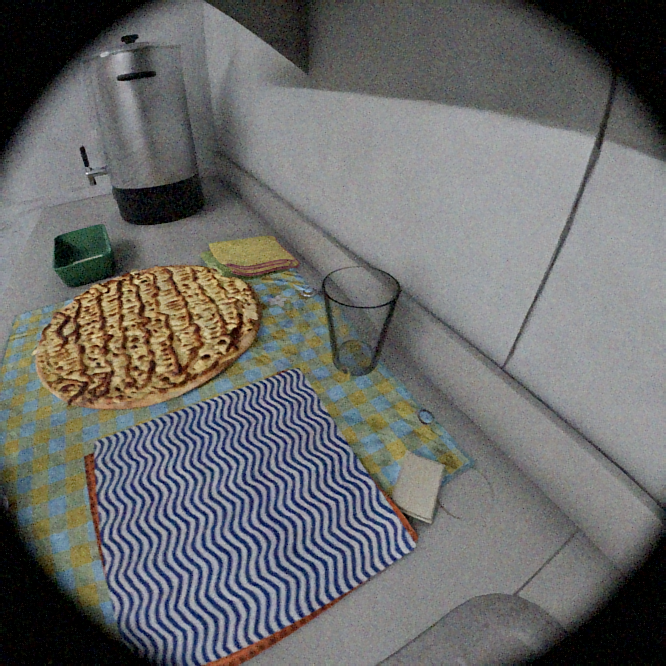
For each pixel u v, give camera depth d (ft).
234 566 0.842
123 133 2.180
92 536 0.871
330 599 0.794
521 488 1.048
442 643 0.716
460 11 0.811
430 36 0.932
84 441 1.116
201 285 1.876
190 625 0.720
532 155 0.811
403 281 1.465
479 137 0.927
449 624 0.751
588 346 0.837
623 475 0.801
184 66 3.080
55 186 3.078
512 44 0.735
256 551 0.877
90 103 2.107
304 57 1.539
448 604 0.794
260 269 2.019
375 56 1.164
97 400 1.208
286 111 1.934
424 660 0.687
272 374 1.410
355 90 1.332
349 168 1.558
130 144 2.235
